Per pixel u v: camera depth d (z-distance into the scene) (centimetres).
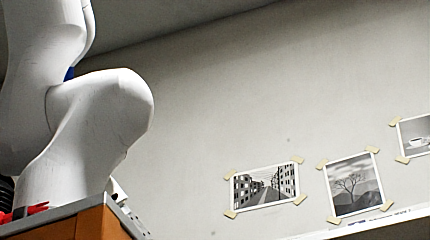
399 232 190.8
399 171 227.4
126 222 94.7
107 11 285.6
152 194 250.2
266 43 274.0
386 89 246.3
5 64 299.8
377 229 189.9
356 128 241.0
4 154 131.1
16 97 130.8
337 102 249.2
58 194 117.9
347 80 253.2
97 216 90.7
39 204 114.0
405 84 245.2
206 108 264.7
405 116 238.1
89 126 124.8
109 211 91.8
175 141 260.3
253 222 232.4
